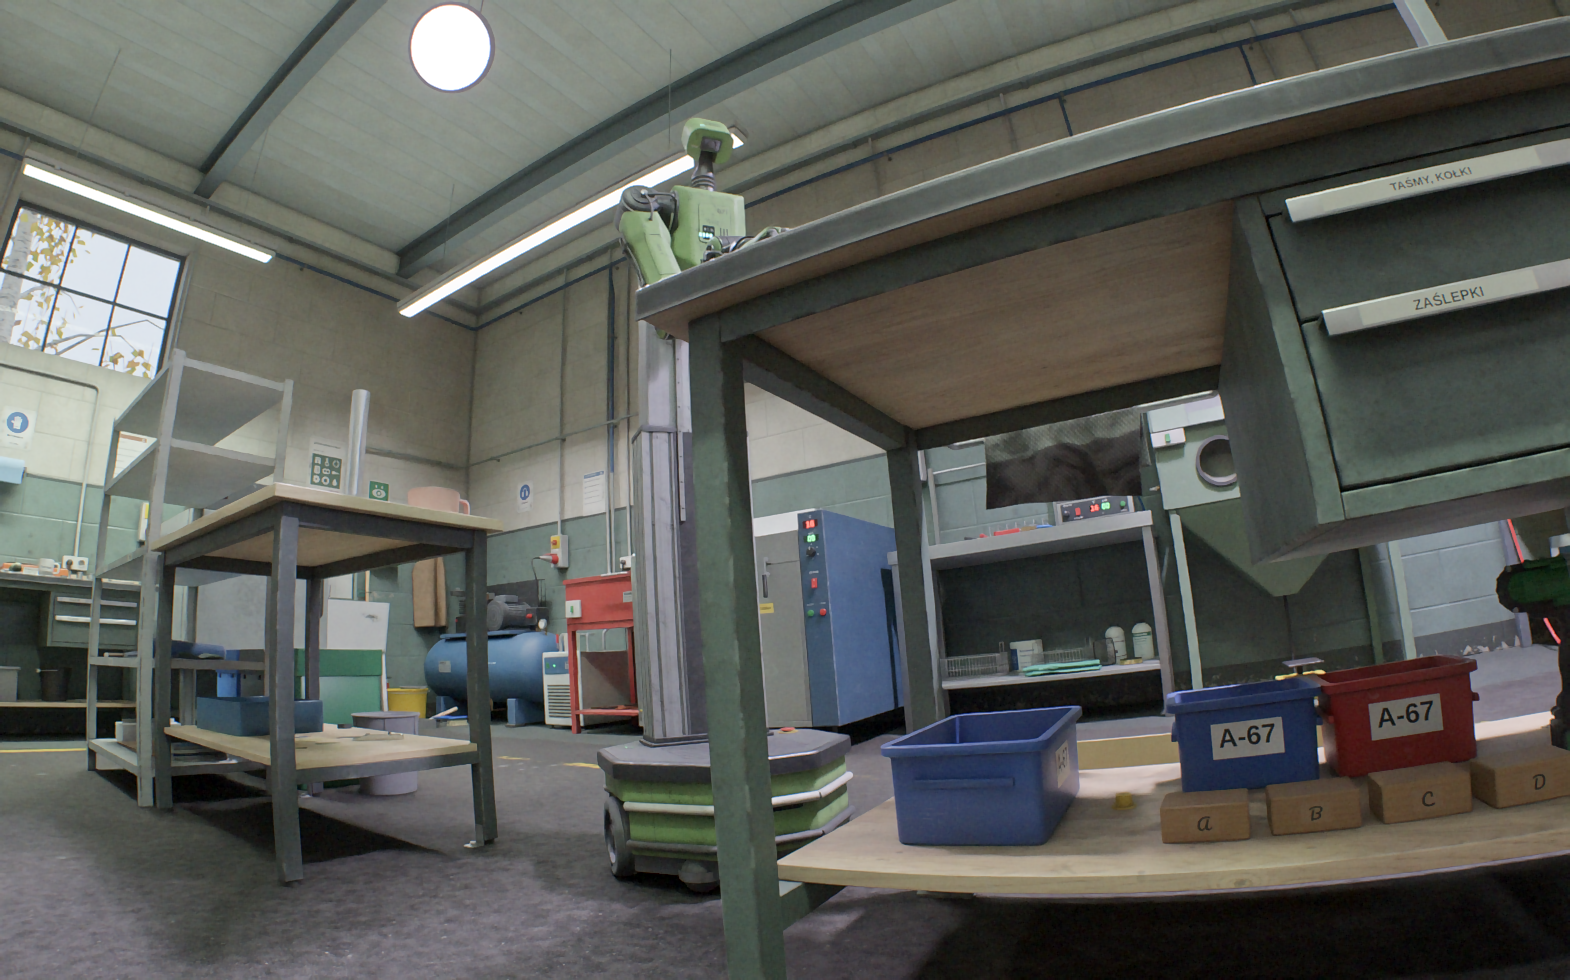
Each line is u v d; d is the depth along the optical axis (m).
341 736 1.653
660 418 1.666
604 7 3.566
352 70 3.644
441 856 1.410
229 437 4.203
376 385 5.350
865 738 3.216
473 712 1.608
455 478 5.922
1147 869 0.583
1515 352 0.418
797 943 0.946
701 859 1.191
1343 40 3.152
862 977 0.816
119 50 2.959
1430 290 0.435
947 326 0.885
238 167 4.205
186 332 3.994
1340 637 2.835
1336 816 0.564
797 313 0.744
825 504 4.279
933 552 3.262
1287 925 0.738
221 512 1.401
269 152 4.147
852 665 2.967
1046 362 1.026
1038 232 0.630
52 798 1.517
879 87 4.424
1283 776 0.755
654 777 1.239
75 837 1.198
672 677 1.523
